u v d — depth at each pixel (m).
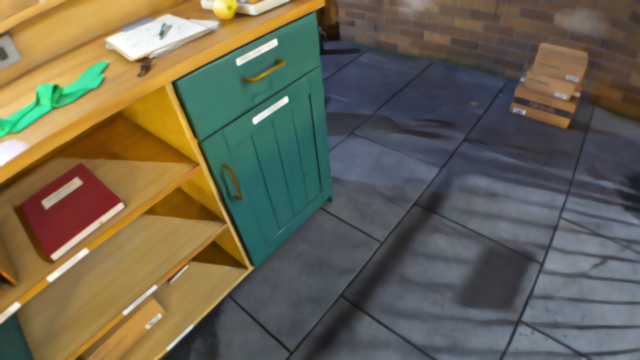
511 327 1.113
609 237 1.296
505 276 1.256
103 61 0.812
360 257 1.406
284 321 1.245
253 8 0.890
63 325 0.888
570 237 1.331
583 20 1.750
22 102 0.725
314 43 1.039
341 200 1.654
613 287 1.139
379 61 2.714
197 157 0.900
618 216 1.362
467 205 1.534
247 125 0.965
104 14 1.012
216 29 0.869
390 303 1.246
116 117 1.189
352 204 1.626
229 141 0.937
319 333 1.197
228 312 1.298
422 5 2.403
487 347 1.079
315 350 1.155
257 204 1.162
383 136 1.985
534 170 1.637
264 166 1.108
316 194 1.451
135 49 0.805
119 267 1.021
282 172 1.197
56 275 0.711
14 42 0.844
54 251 0.715
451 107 2.120
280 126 1.088
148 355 1.102
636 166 1.557
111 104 0.650
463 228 1.446
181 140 0.901
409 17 2.533
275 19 0.881
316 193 1.447
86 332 0.868
